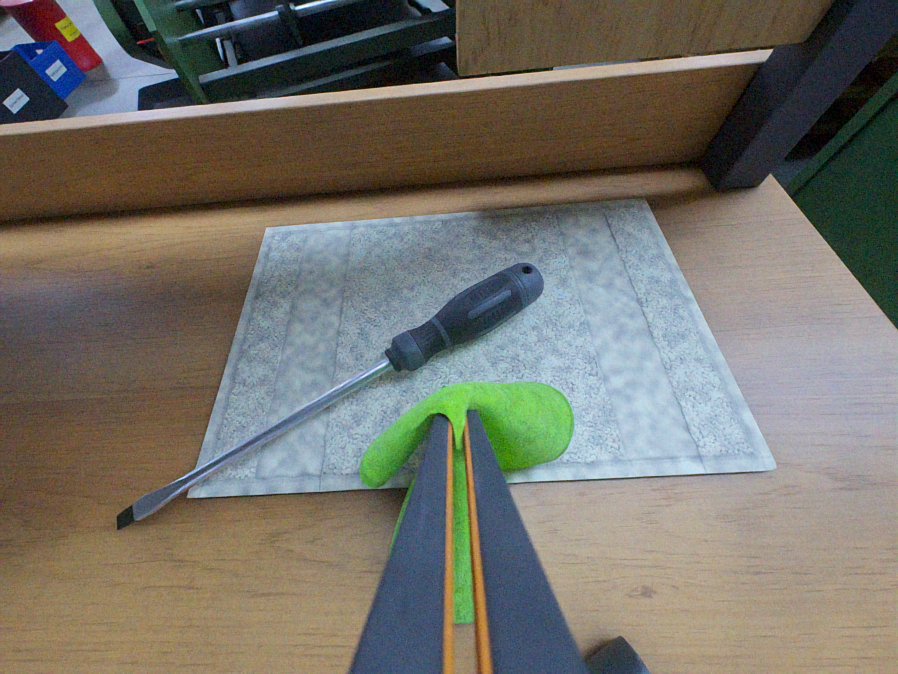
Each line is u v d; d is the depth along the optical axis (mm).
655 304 242
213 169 305
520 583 56
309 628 170
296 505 198
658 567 172
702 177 308
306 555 185
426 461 89
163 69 2515
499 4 195
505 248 277
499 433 141
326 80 1716
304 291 270
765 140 260
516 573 58
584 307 245
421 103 264
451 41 1834
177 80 1578
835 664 151
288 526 193
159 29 908
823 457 192
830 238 907
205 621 174
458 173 319
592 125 285
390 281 269
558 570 175
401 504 194
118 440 224
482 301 213
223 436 217
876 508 178
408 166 311
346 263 281
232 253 302
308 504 198
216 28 1082
